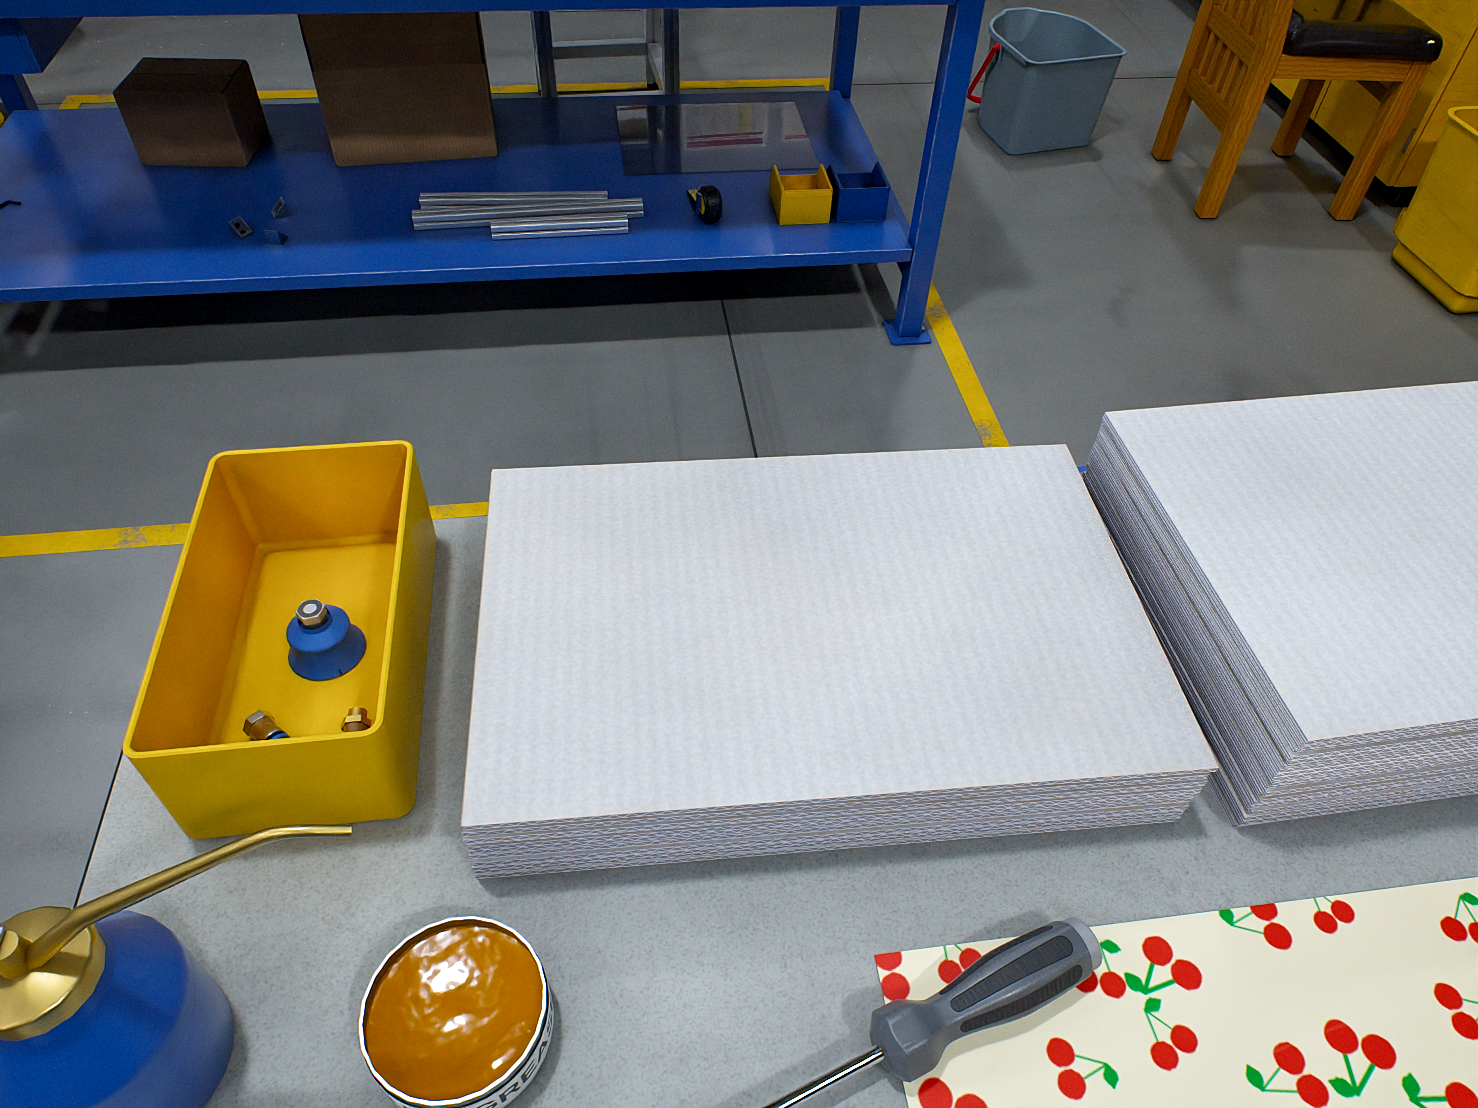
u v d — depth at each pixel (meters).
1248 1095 0.424
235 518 0.573
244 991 0.438
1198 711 0.527
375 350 2.168
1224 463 0.565
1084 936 0.441
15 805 1.440
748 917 0.468
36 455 1.916
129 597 1.698
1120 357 2.249
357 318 2.242
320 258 2.001
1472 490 0.558
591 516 0.562
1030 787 0.467
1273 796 0.485
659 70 2.834
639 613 0.517
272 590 0.583
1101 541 0.563
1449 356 2.297
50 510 1.823
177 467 1.909
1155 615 0.563
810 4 1.730
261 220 2.086
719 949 0.457
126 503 1.842
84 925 0.324
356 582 0.589
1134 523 0.573
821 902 0.474
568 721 0.473
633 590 0.527
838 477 0.590
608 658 0.497
